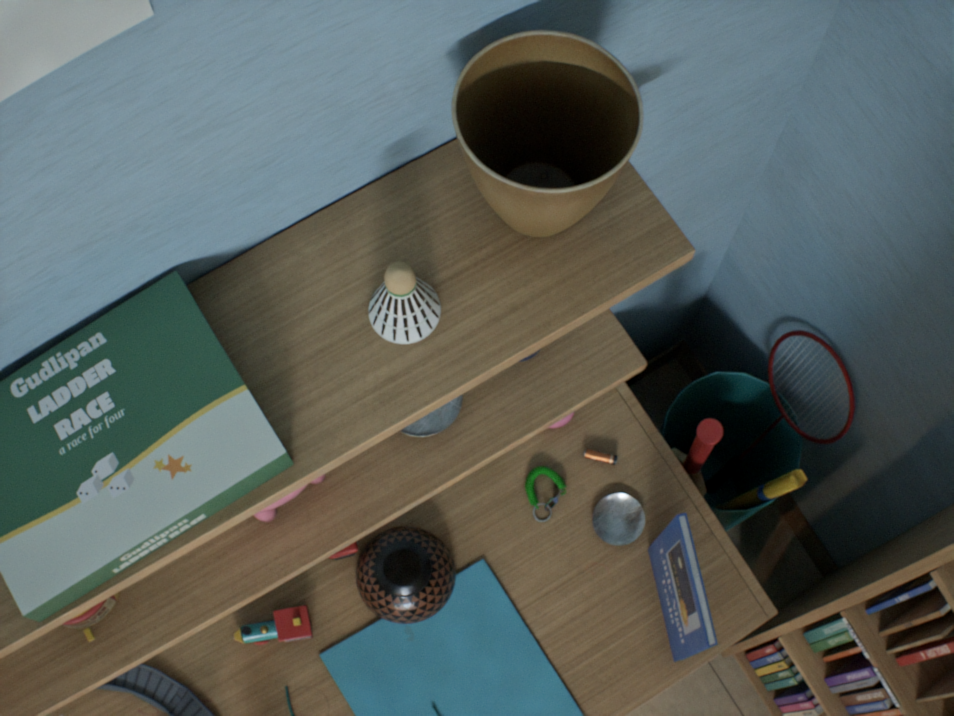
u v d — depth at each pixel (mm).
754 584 1631
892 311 1500
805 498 2133
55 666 1155
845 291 1598
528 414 1253
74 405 901
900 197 1341
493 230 996
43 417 897
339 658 1594
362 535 1217
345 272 983
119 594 1180
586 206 888
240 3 704
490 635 1606
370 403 943
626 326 1962
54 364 913
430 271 983
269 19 736
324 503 1220
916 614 1338
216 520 910
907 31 1146
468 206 1004
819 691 1734
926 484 1643
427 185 1012
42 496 875
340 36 799
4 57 611
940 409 1501
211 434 893
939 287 1358
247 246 990
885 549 1715
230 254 985
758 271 1834
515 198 860
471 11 863
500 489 1684
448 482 1229
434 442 1242
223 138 827
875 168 1360
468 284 979
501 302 973
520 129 979
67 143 722
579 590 1632
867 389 1683
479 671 1588
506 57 898
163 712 1568
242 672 1590
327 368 954
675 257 987
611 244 992
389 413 940
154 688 1575
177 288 936
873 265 1487
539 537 1659
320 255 989
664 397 2360
